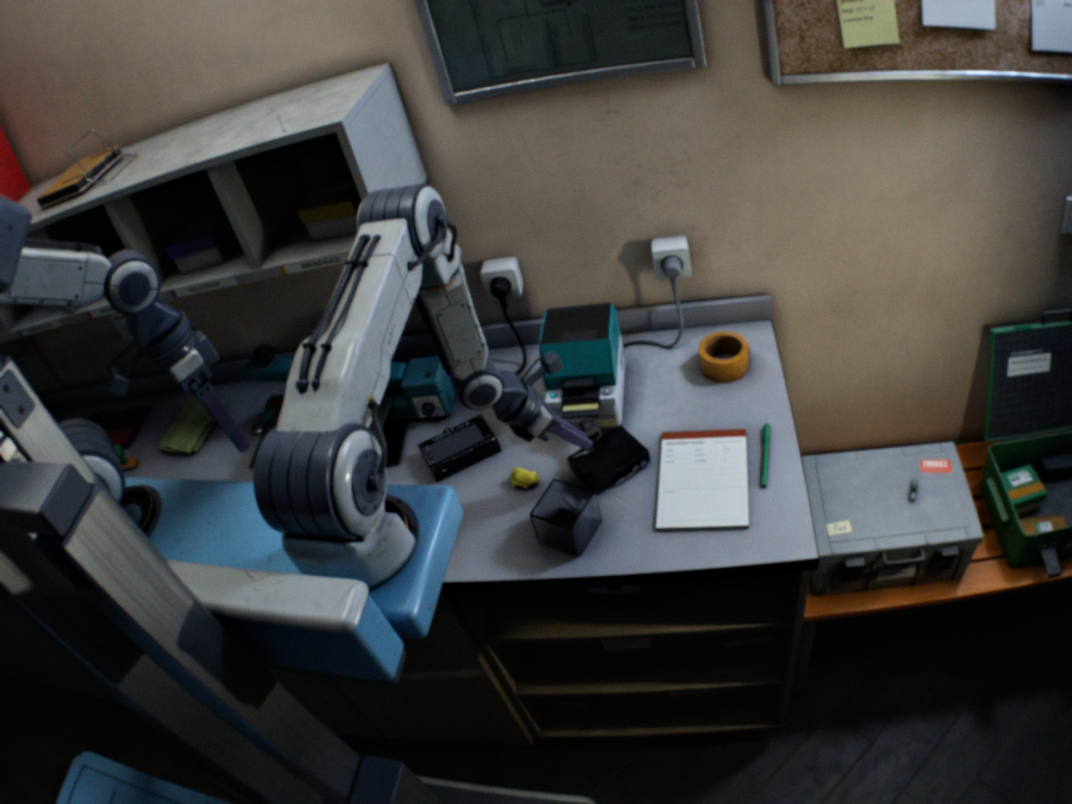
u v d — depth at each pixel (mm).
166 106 1282
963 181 1228
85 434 790
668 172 1316
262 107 1210
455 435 1414
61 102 1268
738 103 1203
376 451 696
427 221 828
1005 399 1453
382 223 817
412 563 733
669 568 1129
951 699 1630
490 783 1795
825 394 1644
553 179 1352
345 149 1046
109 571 504
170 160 1134
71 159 1369
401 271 801
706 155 1282
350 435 671
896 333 1501
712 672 1521
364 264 781
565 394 1342
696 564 1123
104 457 781
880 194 1282
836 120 1195
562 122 1269
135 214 1208
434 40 1164
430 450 1395
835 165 1257
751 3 1071
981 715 1567
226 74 1234
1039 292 1366
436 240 836
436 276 906
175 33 1171
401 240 800
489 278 1469
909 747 1576
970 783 1446
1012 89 1075
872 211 1310
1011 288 1373
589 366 1316
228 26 1164
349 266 780
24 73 1213
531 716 1695
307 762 740
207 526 834
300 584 638
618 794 1702
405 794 836
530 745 1856
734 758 1699
